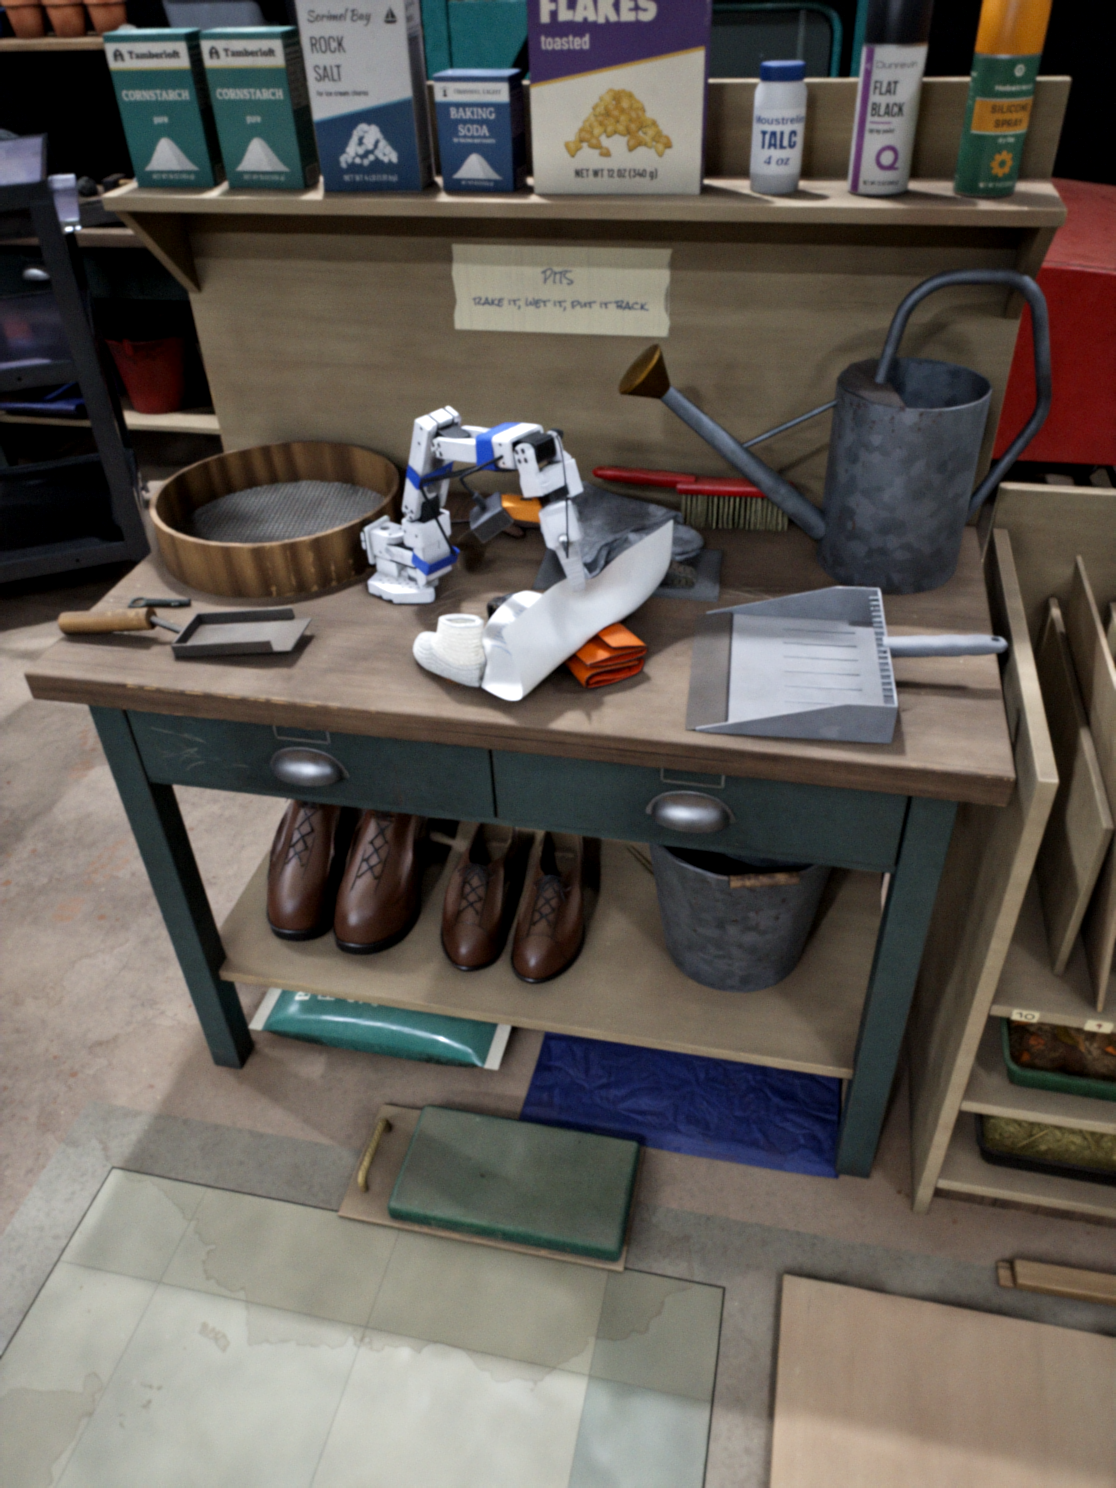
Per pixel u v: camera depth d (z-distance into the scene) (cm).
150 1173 169.4
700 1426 139.2
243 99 133.3
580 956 172.0
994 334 140.5
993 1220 159.2
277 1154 171.3
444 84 127.9
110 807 238.5
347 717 127.0
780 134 123.9
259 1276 156.2
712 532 157.1
